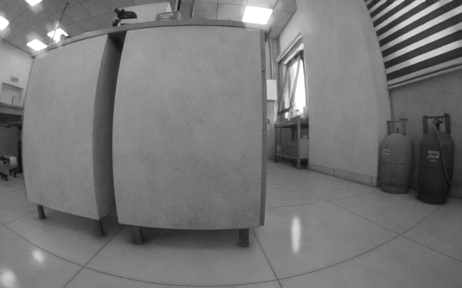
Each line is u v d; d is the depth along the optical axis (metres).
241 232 0.598
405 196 0.875
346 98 1.666
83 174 0.497
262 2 2.934
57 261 0.295
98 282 0.296
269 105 4.279
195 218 0.544
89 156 0.501
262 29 0.576
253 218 0.567
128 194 0.519
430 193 0.637
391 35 1.053
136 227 0.550
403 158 0.940
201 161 0.549
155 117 0.533
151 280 0.370
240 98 0.565
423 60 0.779
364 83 1.373
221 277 0.421
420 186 0.732
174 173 0.539
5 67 1.892
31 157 0.455
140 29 0.525
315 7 1.980
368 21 1.278
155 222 0.528
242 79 0.567
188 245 0.591
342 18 1.500
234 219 0.559
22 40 2.059
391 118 1.276
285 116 4.033
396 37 1.001
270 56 4.270
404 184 0.931
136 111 0.525
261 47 0.578
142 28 0.526
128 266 0.407
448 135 0.570
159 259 0.479
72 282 0.249
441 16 0.444
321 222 0.757
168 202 0.535
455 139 0.593
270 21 3.582
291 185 1.562
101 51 0.506
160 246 0.560
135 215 0.520
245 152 0.565
